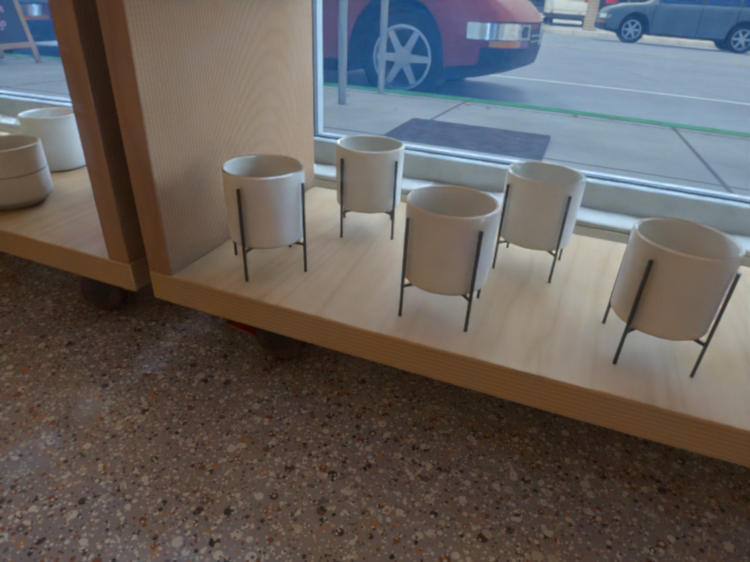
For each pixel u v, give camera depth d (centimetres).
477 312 55.7
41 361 65.8
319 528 47.0
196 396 61.6
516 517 48.8
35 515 46.3
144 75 49.2
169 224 57.4
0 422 56.1
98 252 64.2
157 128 52.4
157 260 59.3
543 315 55.7
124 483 50.1
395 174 66.5
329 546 45.4
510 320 54.6
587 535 47.3
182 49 53.1
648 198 84.8
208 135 60.2
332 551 45.0
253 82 66.1
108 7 45.7
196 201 60.9
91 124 53.3
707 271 41.1
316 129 105.5
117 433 55.8
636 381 46.4
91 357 67.1
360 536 46.4
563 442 57.6
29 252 68.8
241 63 62.9
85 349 68.5
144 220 57.0
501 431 58.8
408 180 97.7
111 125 54.6
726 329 54.8
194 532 45.9
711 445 43.0
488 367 48.2
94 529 45.5
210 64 57.7
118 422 57.2
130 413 58.6
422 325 53.0
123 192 58.3
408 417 60.2
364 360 69.3
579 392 45.6
